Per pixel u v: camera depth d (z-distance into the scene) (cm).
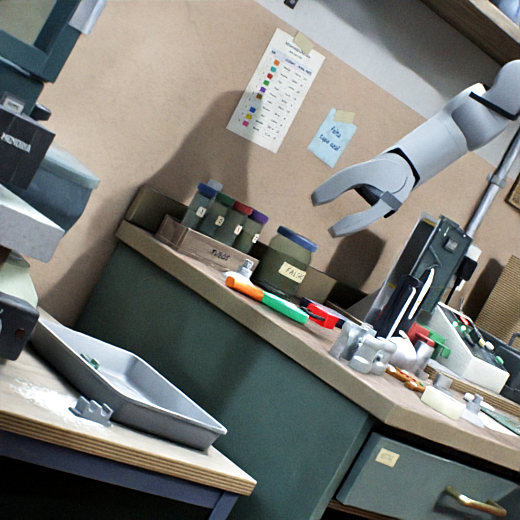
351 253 239.9
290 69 213.2
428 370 218.6
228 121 209.6
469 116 186.2
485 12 205.8
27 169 115.1
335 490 169.9
